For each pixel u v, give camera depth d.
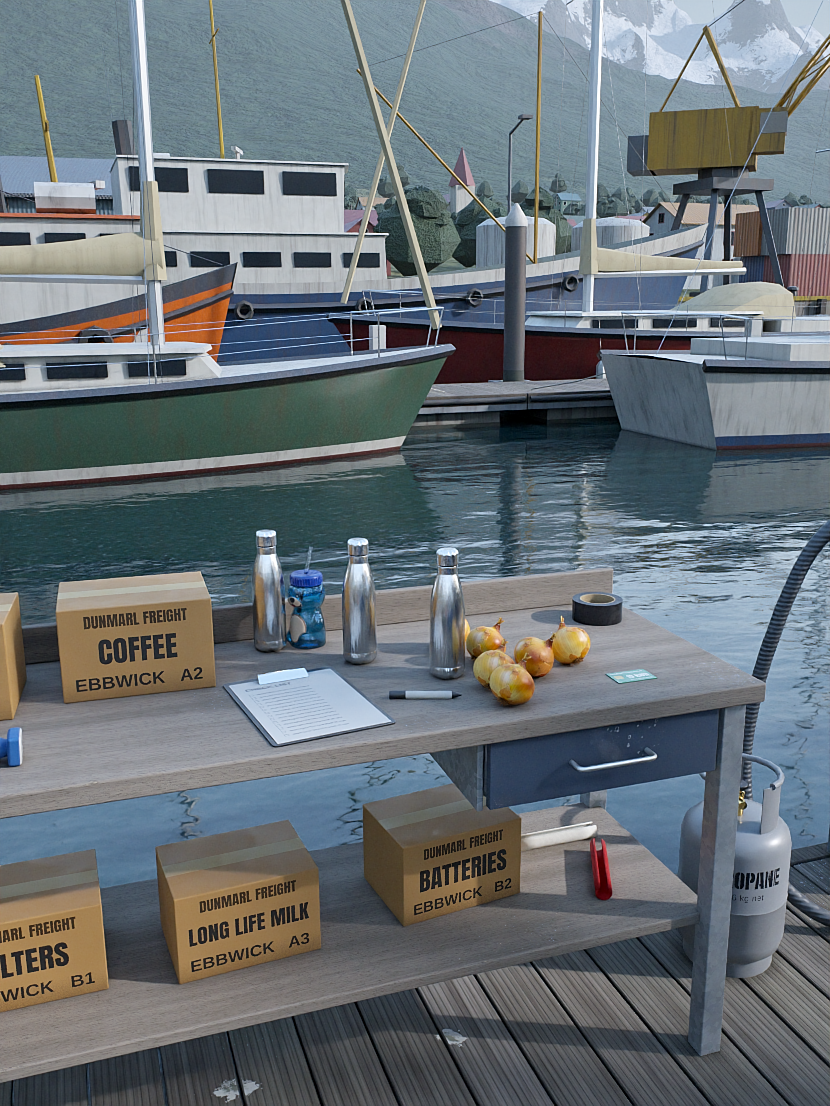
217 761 1.670
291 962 2.000
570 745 1.901
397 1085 2.123
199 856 2.040
